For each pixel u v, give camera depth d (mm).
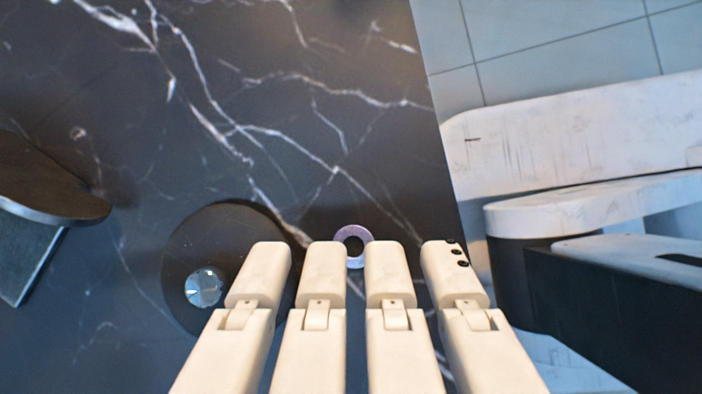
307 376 65
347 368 153
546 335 382
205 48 159
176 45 160
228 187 158
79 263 169
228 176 158
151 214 163
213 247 147
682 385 220
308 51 153
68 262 169
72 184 155
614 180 546
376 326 77
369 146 150
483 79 916
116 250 166
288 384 63
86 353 169
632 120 528
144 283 164
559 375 548
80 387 170
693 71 524
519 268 395
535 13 898
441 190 146
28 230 166
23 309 173
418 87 147
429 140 147
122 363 167
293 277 145
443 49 929
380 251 108
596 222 377
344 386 66
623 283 254
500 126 553
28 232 167
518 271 396
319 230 153
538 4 896
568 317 325
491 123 554
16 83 171
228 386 63
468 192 561
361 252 151
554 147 543
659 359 233
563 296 327
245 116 157
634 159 529
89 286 168
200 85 159
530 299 388
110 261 166
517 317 406
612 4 874
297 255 155
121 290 166
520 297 398
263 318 82
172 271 150
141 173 164
